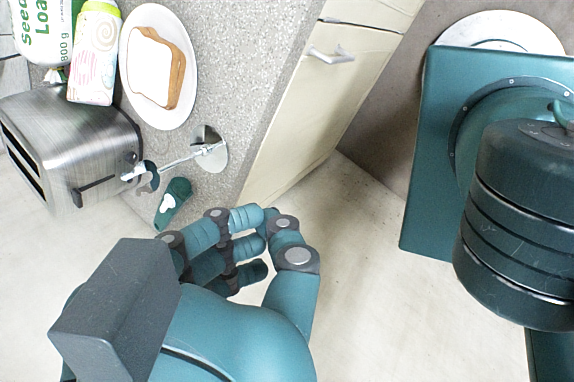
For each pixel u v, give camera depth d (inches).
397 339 30.02
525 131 7.01
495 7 33.50
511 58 11.98
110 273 2.39
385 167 50.68
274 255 6.50
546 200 5.78
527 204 6.17
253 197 28.06
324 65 21.05
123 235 25.95
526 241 6.38
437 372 28.68
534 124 7.69
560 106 8.64
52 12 16.67
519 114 9.31
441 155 15.45
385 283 35.33
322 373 24.40
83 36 15.96
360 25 22.71
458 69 13.36
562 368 9.03
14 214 22.24
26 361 16.15
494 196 7.09
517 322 7.03
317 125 30.37
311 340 26.37
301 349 3.55
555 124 7.80
